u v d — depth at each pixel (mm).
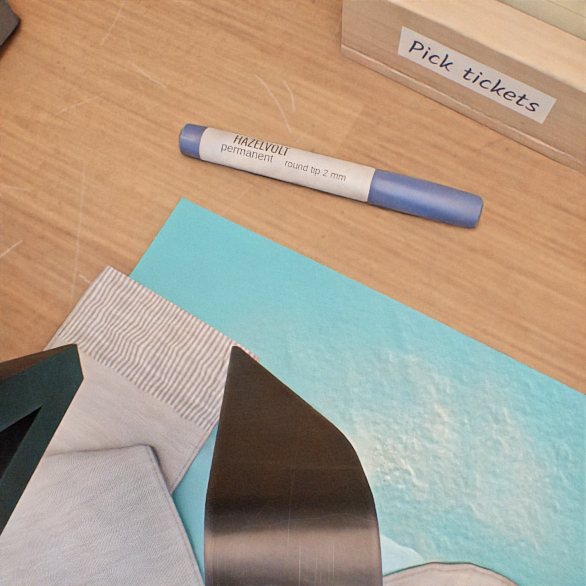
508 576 229
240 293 267
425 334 258
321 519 68
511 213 275
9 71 308
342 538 67
